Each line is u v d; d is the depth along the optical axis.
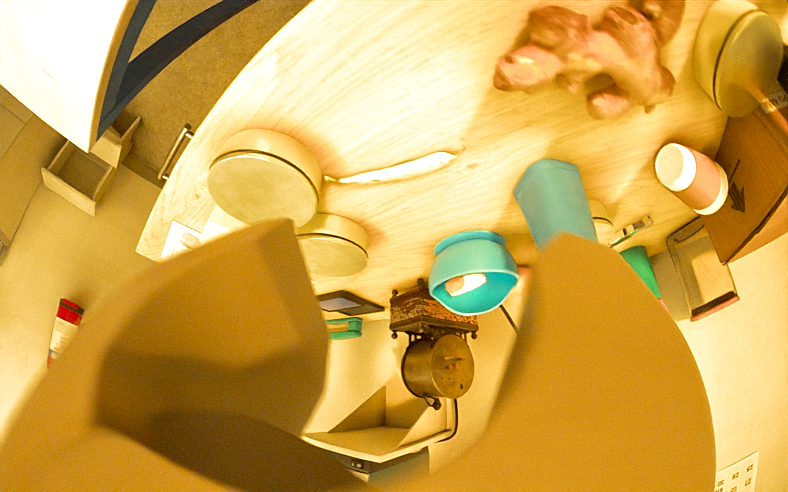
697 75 0.102
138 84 0.188
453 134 0.204
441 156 0.218
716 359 0.239
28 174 0.455
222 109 0.174
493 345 0.552
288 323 0.077
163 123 1.035
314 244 0.293
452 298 0.388
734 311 0.241
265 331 0.068
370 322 0.774
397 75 0.161
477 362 0.554
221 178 0.197
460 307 0.379
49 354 0.474
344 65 0.154
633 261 0.352
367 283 0.486
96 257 0.900
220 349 0.053
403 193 0.270
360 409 0.550
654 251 0.380
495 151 0.217
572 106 0.168
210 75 0.871
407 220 0.311
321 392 0.094
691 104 0.130
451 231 0.330
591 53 0.104
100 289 0.886
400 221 0.313
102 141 0.775
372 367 0.701
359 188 0.263
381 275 0.452
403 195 0.272
